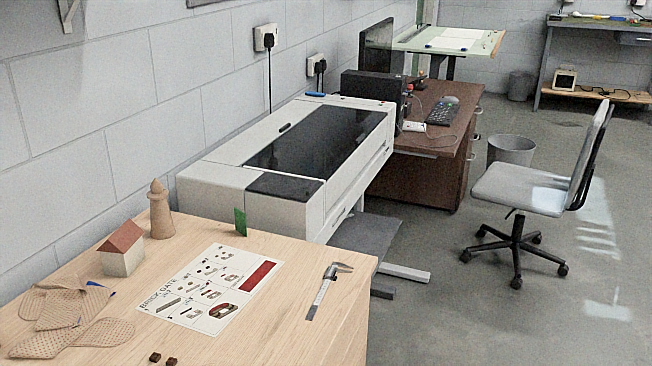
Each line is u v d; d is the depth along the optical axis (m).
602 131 2.205
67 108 1.252
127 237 1.229
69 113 1.260
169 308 1.131
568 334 2.324
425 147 2.327
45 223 1.249
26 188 1.183
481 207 3.391
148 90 1.512
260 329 1.076
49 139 1.219
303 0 2.402
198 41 1.699
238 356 1.007
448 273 2.728
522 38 5.506
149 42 1.481
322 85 2.680
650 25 4.700
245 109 2.067
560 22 4.809
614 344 2.272
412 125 2.535
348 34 3.069
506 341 2.279
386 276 2.697
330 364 1.108
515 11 5.428
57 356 1.000
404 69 4.639
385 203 3.422
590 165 2.279
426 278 2.622
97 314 1.111
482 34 4.037
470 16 5.606
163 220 1.367
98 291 1.163
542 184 2.636
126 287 1.196
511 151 3.331
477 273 2.732
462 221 3.223
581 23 4.754
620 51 5.226
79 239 1.360
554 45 5.422
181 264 1.281
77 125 1.289
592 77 5.412
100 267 1.265
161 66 1.548
